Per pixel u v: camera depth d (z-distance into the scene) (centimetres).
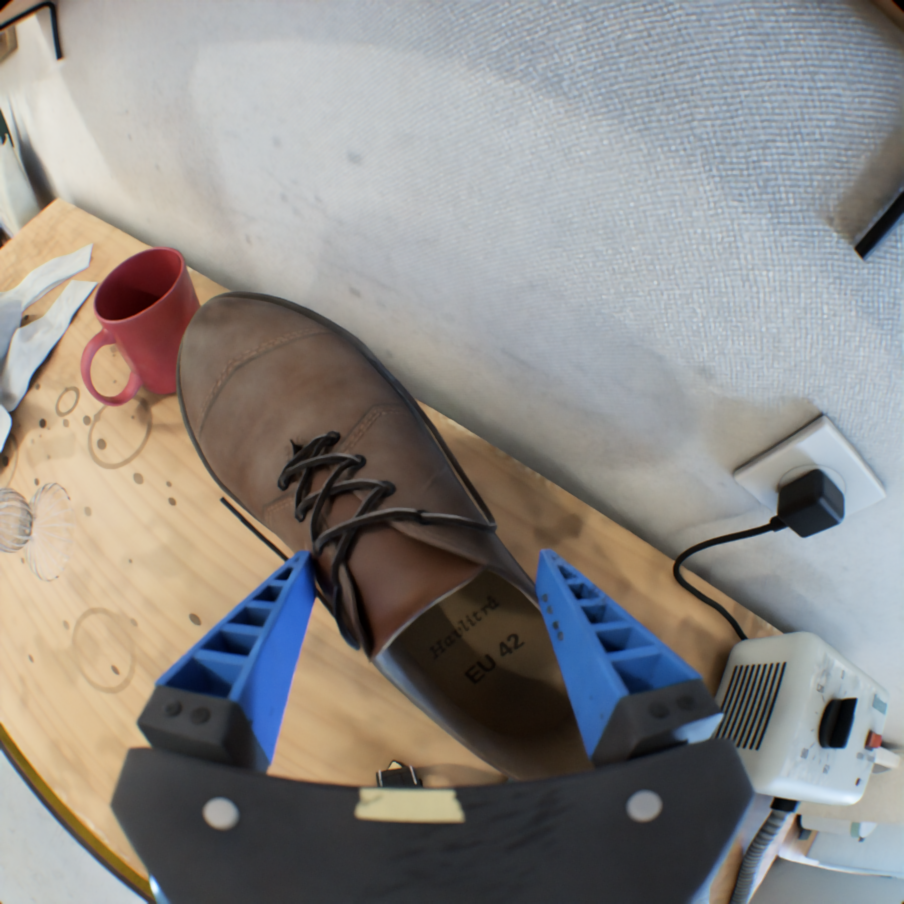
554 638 12.2
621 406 25.9
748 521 26.6
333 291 31.7
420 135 17.3
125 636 22.0
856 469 16.3
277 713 9.0
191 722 6.1
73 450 26.1
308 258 29.8
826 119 6.8
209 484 28.0
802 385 16.5
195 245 36.0
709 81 8.8
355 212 23.8
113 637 21.6
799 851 69.4
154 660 21.9
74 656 19.9
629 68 10.1
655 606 30.5
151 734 5.8
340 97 16.7
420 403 34.0
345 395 16.7
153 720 5.8
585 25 9.3
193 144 23.4
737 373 18.8
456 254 23.1
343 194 22.9
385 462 15.0
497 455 33.4
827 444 16.8
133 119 22.3
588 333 22.8
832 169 8.2
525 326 25.0
